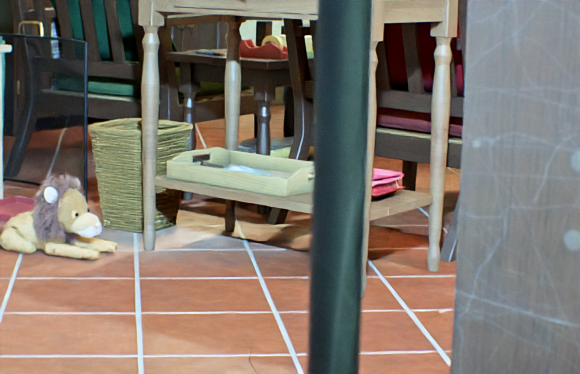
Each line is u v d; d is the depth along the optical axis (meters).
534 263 0.646
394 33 3.529
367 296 2.961
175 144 3.688
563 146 0.628
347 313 0.400
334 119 0.389
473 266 0.669
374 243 3.523
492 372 0.669
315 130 0.396
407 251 3.435
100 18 4.262
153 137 3.304
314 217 0.399
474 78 0.655
